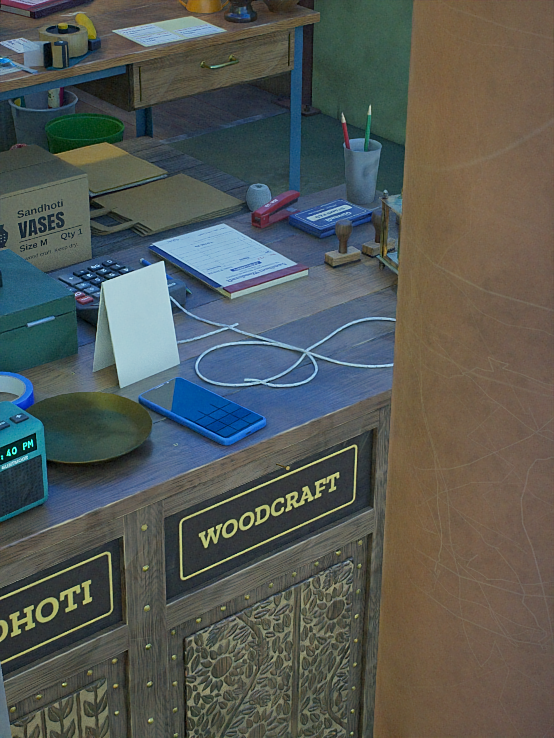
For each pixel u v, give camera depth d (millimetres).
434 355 347
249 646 2078
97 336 2014
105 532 1819
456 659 375
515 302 325
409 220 347
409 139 344
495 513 351
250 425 1915
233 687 2089
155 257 2372
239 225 2485
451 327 340
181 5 3836
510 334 329
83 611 1859
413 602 381
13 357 2030
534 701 370
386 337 2149
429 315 344
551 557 350
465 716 381
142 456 1866
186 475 1839
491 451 344
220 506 1945
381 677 411
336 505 2093
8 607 1778
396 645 396
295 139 3948
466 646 371
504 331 330
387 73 5222
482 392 339
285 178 4996
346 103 5432
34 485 1743
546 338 325
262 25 3698
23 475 1726
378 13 5169
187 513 1911
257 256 2352
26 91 3383
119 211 3954
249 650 2081
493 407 339
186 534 1924
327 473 2055
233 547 1990
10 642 1801
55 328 2054
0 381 1992
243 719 2130
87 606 1860
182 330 2159
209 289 2276
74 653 1863
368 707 2310
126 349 2008
